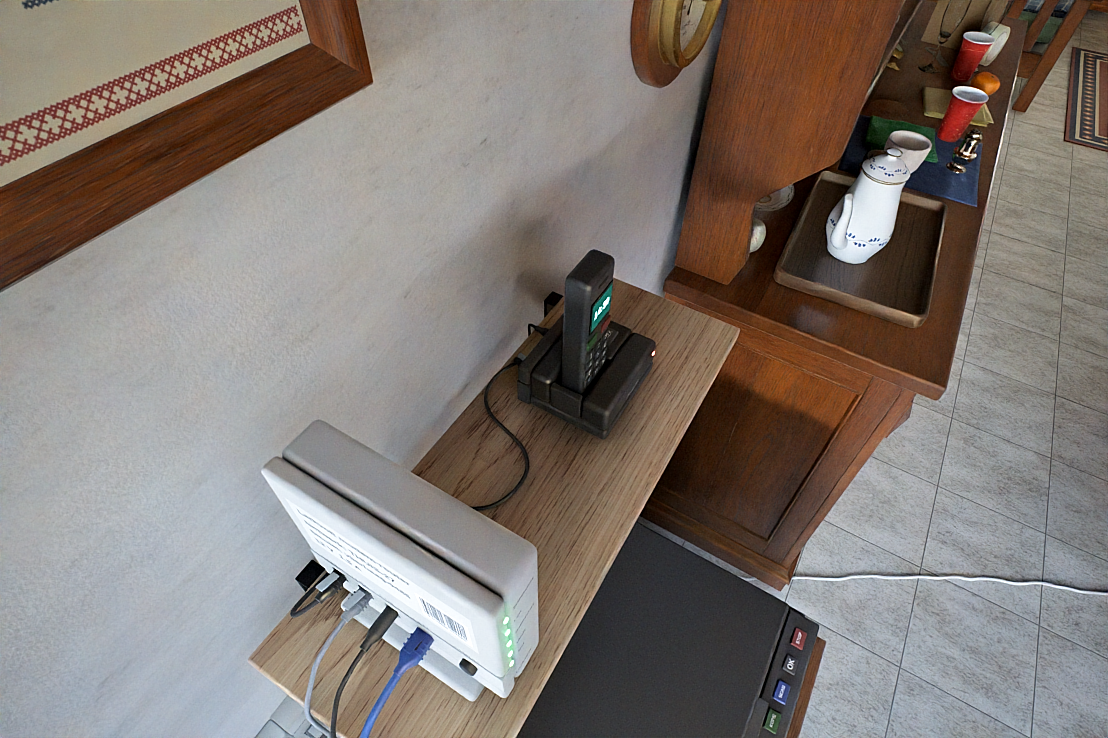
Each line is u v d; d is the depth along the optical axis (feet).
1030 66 11.093
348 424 1.626
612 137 2.386
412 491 1.169
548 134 1.936
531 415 1.999
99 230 0.826
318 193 1.222
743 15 2.735
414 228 1.535
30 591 1.029
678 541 5.814
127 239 0.934
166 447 1.150
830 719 4.863
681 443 4.978
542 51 1.717
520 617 1.196
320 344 1.405
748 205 3.330
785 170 3.095
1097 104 11.800
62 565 1.061
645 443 1.937
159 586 1.275
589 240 2.614
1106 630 5.357
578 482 1.841
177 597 1.333
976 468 6.410
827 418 3.973
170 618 1.341
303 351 1.366
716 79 2.981
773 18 2.680
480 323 2.049
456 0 1.341
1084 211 9.497
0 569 0.970
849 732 4.807
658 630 2.836
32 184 0.757
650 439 1.947
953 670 5.118
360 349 1.541
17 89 0.715
